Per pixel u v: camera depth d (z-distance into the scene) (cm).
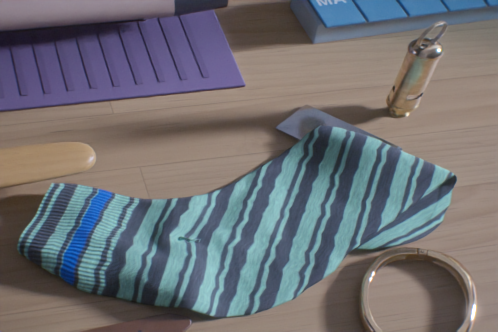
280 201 51.8
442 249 51.0
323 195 52.1
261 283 48.4
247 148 54.4
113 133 54.3
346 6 59.5
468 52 61.0
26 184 51.5
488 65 60.4
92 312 46.8
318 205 51.6
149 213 50.3
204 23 60.3
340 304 48.3
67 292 47.4
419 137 56.0
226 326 47.0
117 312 47.0
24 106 54.6
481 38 62.0
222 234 49.8
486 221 52.4
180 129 54.9
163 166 53.0
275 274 48.8
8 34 58.2
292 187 52.5
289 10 62.2
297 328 47.2
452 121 57.0
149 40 58.9
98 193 50.7
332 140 53.7
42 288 47.5
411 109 55.7
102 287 47.1
